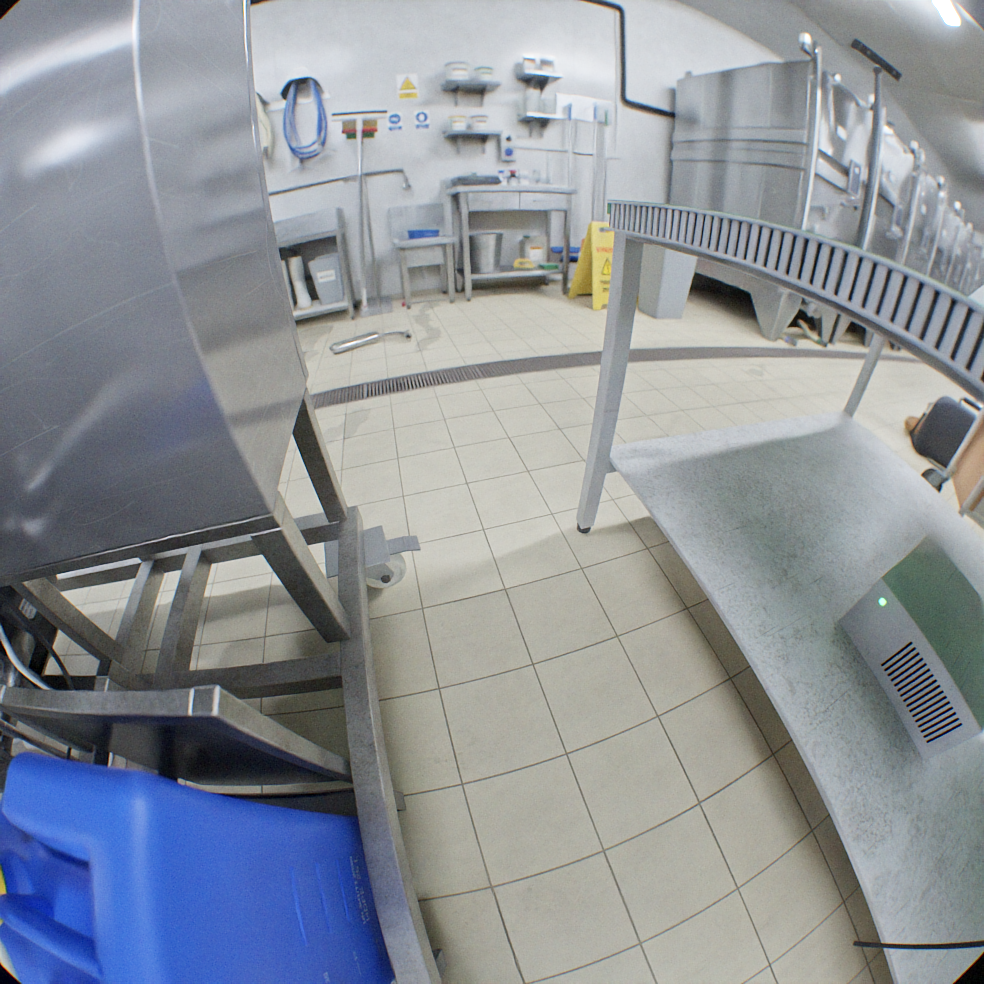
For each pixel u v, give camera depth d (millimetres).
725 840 372
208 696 195
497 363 1677
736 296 3304
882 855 155
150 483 271
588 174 2422
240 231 291
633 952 261
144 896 64
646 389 1465
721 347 1931
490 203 2111
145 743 240
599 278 2288
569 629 711
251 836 167
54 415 192
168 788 126
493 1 1273
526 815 457
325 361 1825
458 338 1948
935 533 513
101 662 322
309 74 1431
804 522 584
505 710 596
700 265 2542
